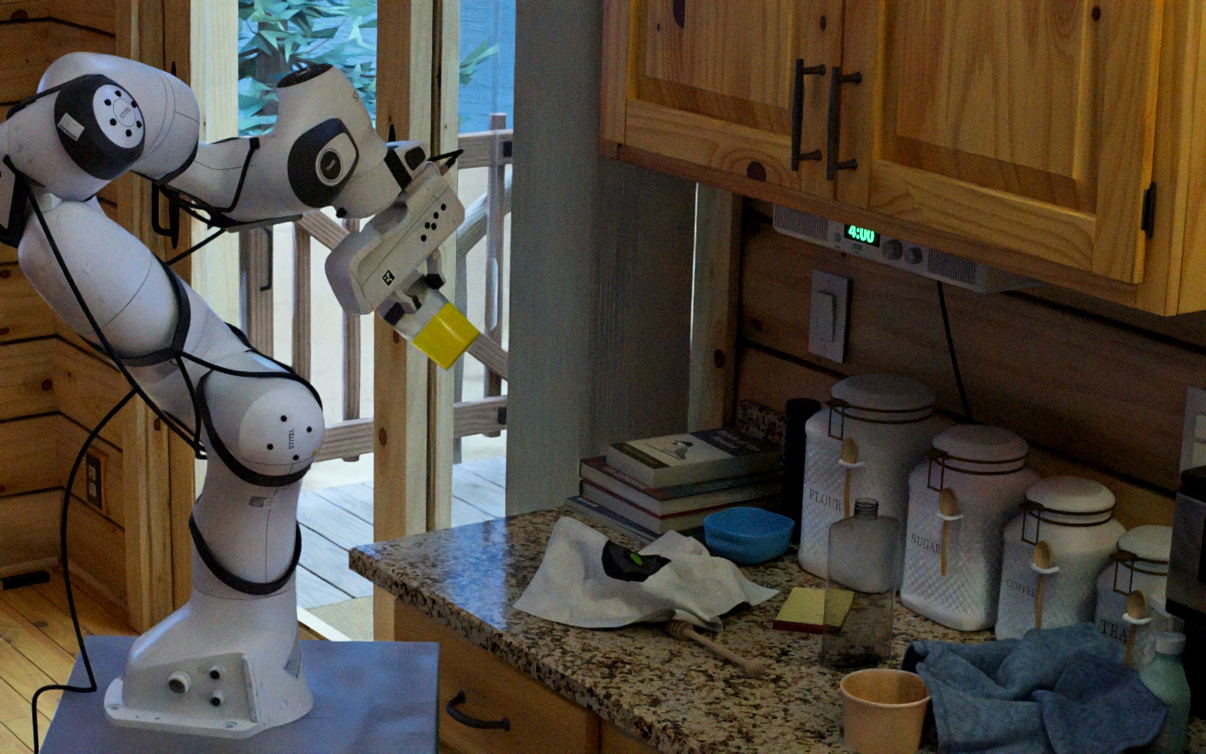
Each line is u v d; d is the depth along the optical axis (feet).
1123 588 8.530
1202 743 8.192
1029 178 7.963
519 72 11.361
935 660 8.367
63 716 8.295
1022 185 8.014
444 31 13.287
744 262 10.928
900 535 9.498
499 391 20.761
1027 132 7.907
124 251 7.671
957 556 9.105
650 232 10.777
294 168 8.704
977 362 9.777
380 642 9.074
